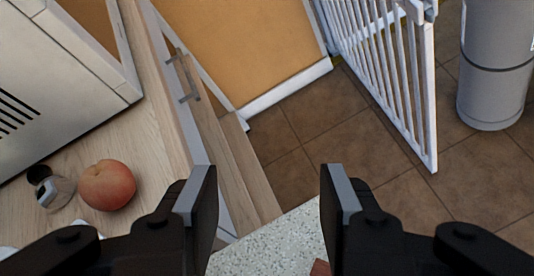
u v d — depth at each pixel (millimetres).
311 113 1657
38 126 700
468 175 1325
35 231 698
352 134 1546
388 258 72
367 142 1508
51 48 603
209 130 1123
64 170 743
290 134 1646
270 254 472
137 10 905
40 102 665
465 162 1347
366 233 90
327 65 1686
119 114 761
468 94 1269
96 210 671
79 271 87
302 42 1553
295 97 1724
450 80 1505
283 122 1686
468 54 1127
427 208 1323
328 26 1631
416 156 1416
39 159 757
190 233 103
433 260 88
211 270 489
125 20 899
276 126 1689
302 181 1529
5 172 749
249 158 1461
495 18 953
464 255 82
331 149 1548
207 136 1116
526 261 79
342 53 1678
